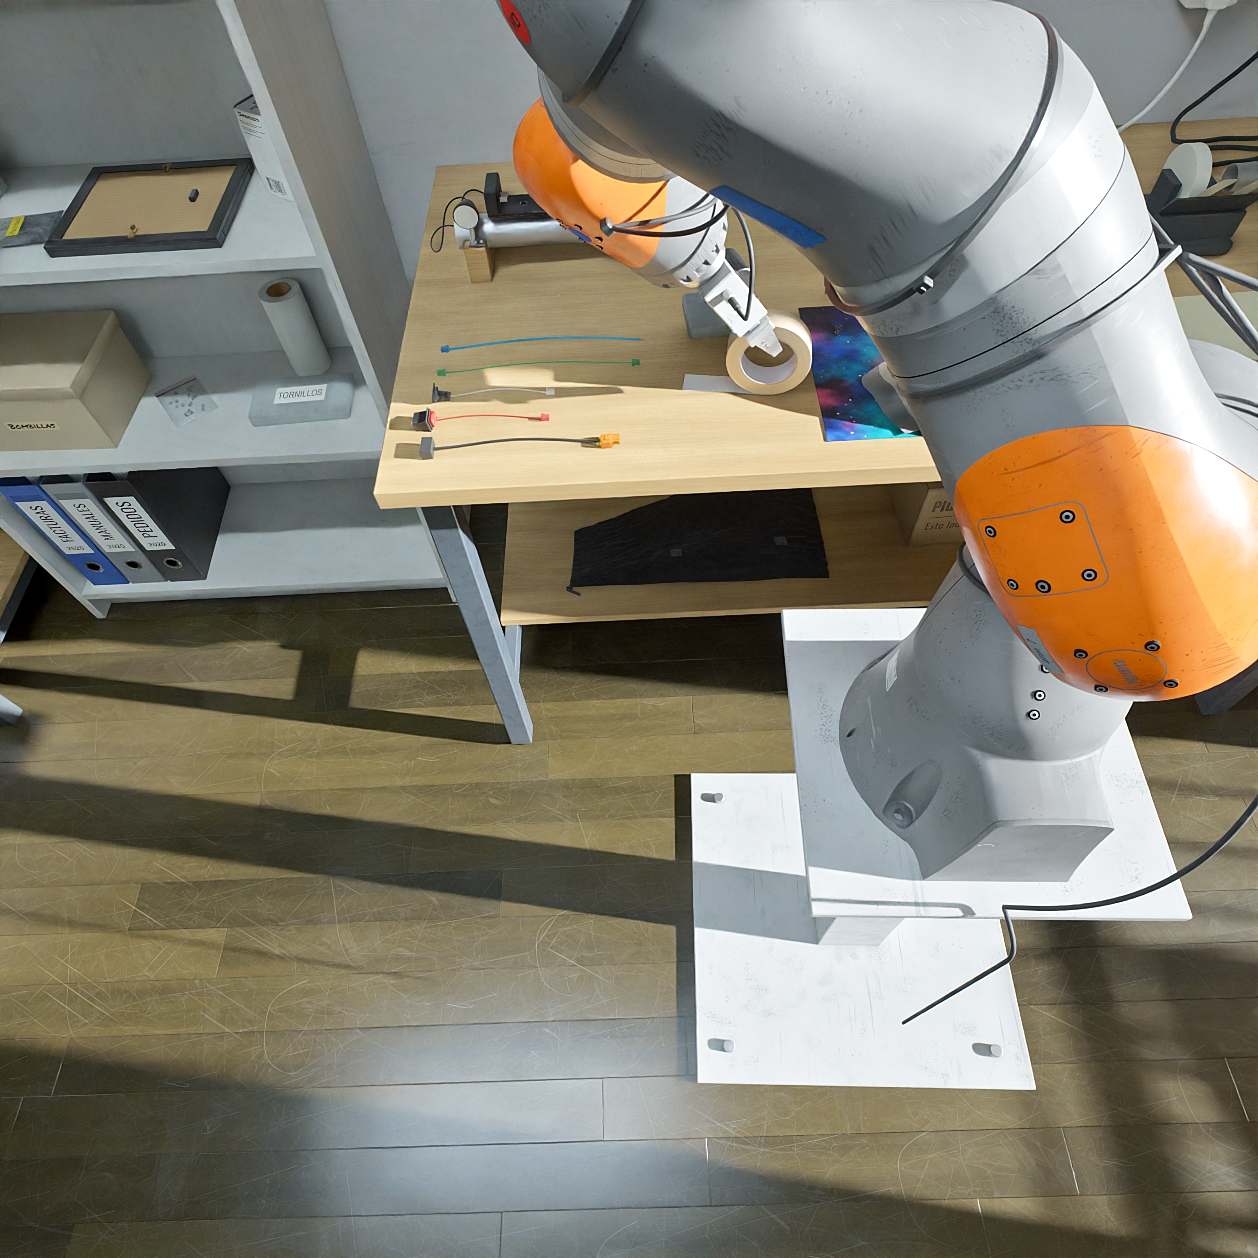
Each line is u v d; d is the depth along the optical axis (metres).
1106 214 0.358
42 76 1.170
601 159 0.527
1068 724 0.608
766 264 1.115
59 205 1.206
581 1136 1.223
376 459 1.817
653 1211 1.169
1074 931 1.348
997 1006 1.281
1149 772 1.490
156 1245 1.174
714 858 1.428
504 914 1.405
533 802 1.512
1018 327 0.377
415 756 1.574
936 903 0.730
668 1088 1.252
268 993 1.353
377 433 1.431
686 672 1.648
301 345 1.462
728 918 1.372
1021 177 0.341
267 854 1.482
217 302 1.480
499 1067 1.278
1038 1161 1.180
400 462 0.941
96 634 1.766
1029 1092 1.227
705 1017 1.292
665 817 1.486
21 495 1.493
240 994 1.354
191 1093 1.278
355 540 1.761
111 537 1.597
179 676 1.698
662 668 1.655
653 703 1.613
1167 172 1.067
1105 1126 1.200
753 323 0.852
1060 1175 1.170
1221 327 1.001
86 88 1.184
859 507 1.601
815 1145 1.203
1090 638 0.437
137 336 1.536
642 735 1.576
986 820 0.634
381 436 1.427
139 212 1.155
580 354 1.030
